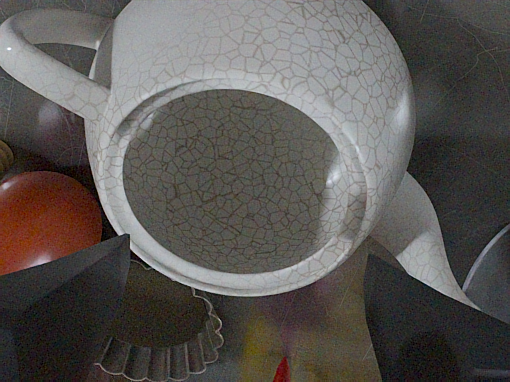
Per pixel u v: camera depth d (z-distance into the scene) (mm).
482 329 148
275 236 325
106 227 379
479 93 303
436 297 170
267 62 224
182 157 329
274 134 322
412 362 166
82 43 276
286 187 332
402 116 256
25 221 314
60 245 321
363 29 248
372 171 239
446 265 276
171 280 394
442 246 281
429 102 310
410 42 294
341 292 384
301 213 328
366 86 239
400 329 175
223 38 228
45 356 151
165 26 238
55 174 341
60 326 157
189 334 419
